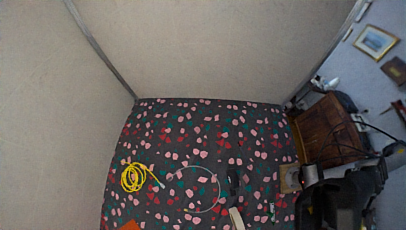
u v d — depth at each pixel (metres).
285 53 0.230
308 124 0.798
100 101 0.330
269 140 0.389
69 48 0.129
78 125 0.223
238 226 0.161
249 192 0.287
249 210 0.246
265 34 0.201
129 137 0.460
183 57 0.334
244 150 0.383
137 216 0.248
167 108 0.541
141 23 0.204
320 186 0.064
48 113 0.103
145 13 0.177
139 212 0.259
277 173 0.304
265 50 0.249
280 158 0.335
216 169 0.355
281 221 0.185
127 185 0.318
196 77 0.423
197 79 0.433
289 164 0.298
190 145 0.419
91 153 0.274
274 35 0.193
